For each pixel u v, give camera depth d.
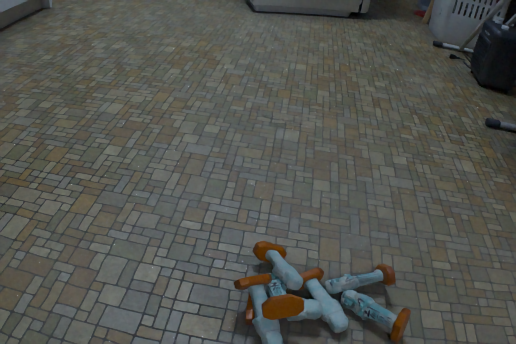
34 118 1.036
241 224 0.794
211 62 1.422
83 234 0.730
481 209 0.893
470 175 1.004
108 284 0.648
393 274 0.656
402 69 1.566
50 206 0.779
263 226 0.795
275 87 1.301
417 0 2.832
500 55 1.432
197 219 0.794
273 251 0.699
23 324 0.564
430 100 1.355
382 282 0.678
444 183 0.964
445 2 1.895
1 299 0.592
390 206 0.876
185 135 1.029
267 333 0.572
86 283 0.644
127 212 0.790
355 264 0.734
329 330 0.617
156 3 2.015
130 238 0.736
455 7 1.879
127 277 0.665
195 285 0.667
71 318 0.587
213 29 1.724
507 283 0.712
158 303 0.631
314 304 0.610
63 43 1.489
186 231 0.765
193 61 1.417
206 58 1.448
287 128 1.101
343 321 0.605
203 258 0.716
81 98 1.142
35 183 0.829
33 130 0.990
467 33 1.941
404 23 2.183
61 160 0.901
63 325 0.575
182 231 0.764
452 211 0.879
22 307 0.588
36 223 0.737
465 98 1.413
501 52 1.424
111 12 1.848
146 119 1.075
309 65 1.483
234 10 2.001
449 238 0.807
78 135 0.988
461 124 1.235
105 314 0.602
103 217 0.771
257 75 1.364
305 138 1.068
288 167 0.958
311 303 0.612
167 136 1.018
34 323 0.569
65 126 1.016
